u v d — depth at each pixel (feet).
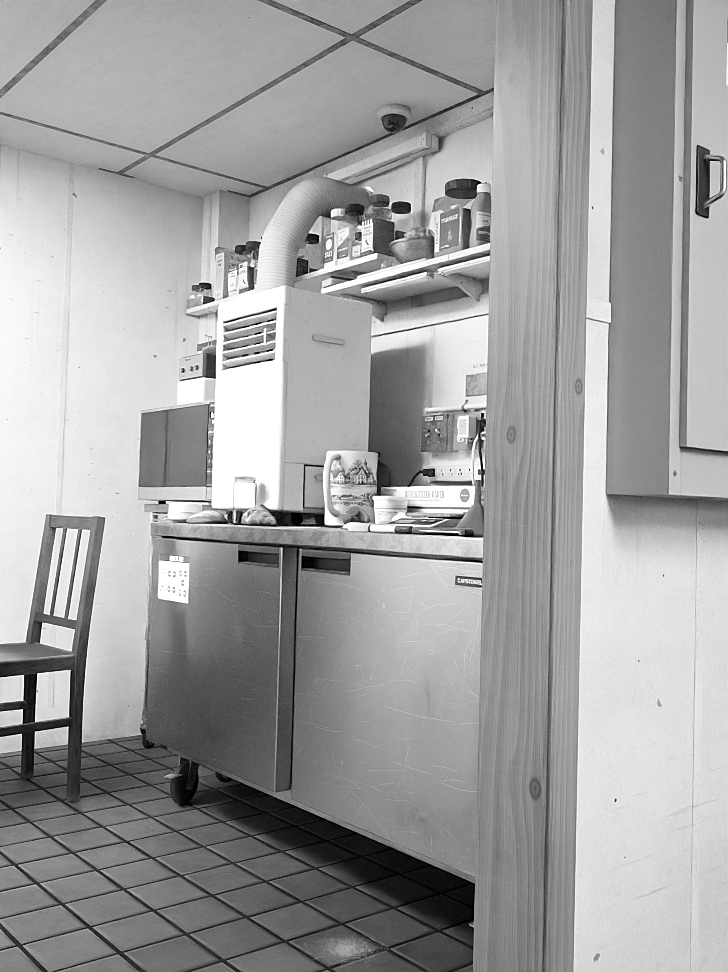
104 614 12.515
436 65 9.386
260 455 9.517
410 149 10.637
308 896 7.567
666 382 4.475
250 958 6.489
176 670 9.520
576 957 4.539
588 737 4.612
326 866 8.223
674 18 4.530
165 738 9.630
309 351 9.520
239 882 7.813
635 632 4.858
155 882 7.767
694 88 4.533
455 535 6.784
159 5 8.404
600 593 4.682
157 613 9.878
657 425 4.502
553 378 4.470
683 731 5.116
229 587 8.829
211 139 11.395
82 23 8.769
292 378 9.388
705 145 4.588
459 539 6.545
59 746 12.074
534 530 4.506
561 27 4.530
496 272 4.768
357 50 9.132
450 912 7.337
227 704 8.766
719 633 5.347
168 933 6.837
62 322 12.202
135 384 12.823
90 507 12.410
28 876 7.826
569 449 4.484
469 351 10.029
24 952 6.493
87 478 12.389
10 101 10.503
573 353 4.510
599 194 4.710
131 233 12.810
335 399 9.718
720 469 4.717
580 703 4.577
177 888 7.654
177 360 13.220
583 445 4.549
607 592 4.717
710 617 5.292
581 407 4.543
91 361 12.439
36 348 11.989
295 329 9.417
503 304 4.722
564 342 4.469
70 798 9.813
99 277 12.520
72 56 9.398
